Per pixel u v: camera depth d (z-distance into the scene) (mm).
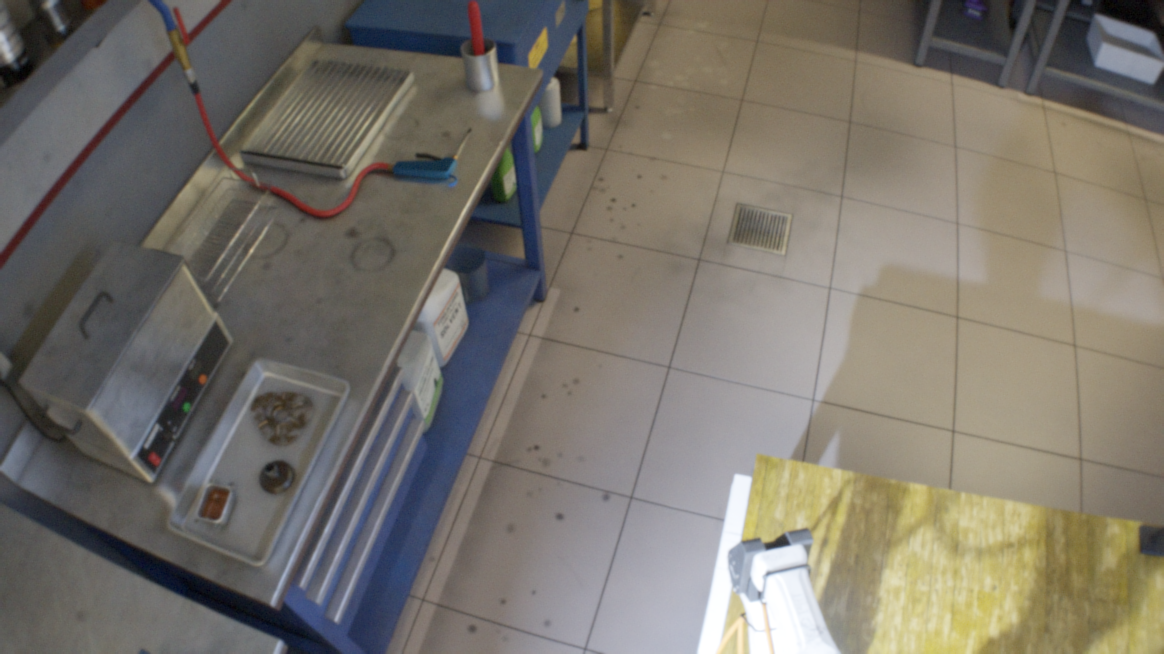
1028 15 3024
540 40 2235
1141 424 2333
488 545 2202
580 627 2061
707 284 2718
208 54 1696
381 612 1921
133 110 1508
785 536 1015
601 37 3232
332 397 1456
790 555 981
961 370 2489
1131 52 3081
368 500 1620
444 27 2086
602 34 3245
